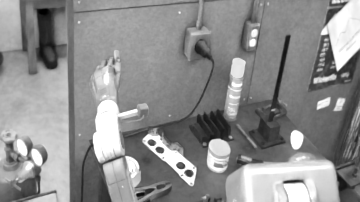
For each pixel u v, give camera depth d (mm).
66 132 3269
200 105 2085
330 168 721
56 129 3280
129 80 1832
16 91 3575
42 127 3275
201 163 1793
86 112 1797
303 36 2226
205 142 1880
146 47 1804
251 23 1982
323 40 2309
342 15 2282
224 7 1910
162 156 1788
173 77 1937
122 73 1801
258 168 691
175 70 1926
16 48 4065
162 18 1783
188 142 1885
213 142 1780
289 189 686
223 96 2133
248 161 1788
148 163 1749
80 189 1950
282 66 1835
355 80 2599
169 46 1857
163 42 1834
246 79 2160
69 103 1848
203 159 1813
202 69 1998
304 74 2354
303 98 2435
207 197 1479
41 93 3601
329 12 2241
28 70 3834
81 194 1812
